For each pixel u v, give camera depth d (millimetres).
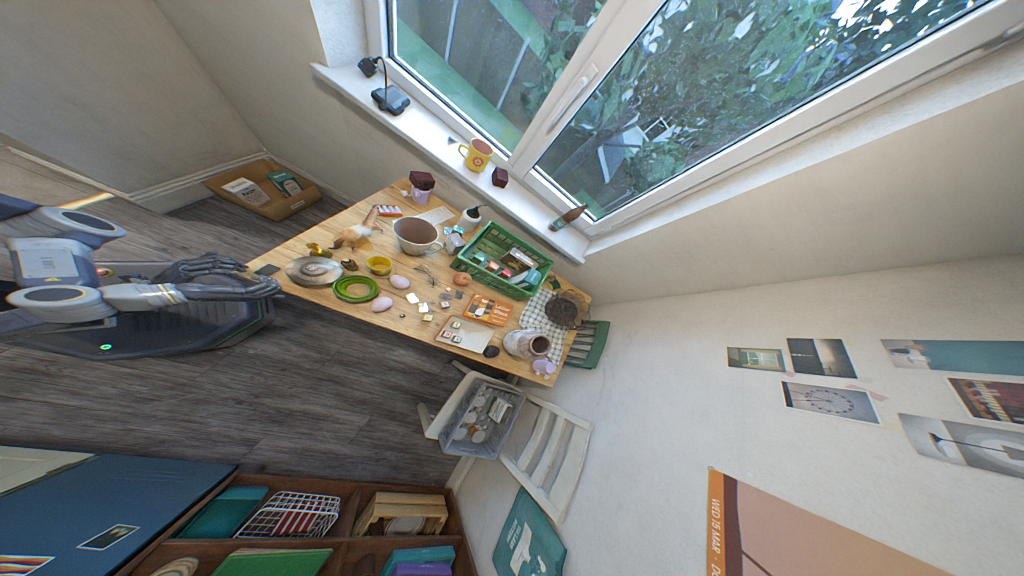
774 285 791
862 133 427
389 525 1020
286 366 1072
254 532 836
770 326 712
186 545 596
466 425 1041
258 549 654
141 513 620
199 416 905
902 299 553
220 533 797
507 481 1024
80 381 788
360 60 666
